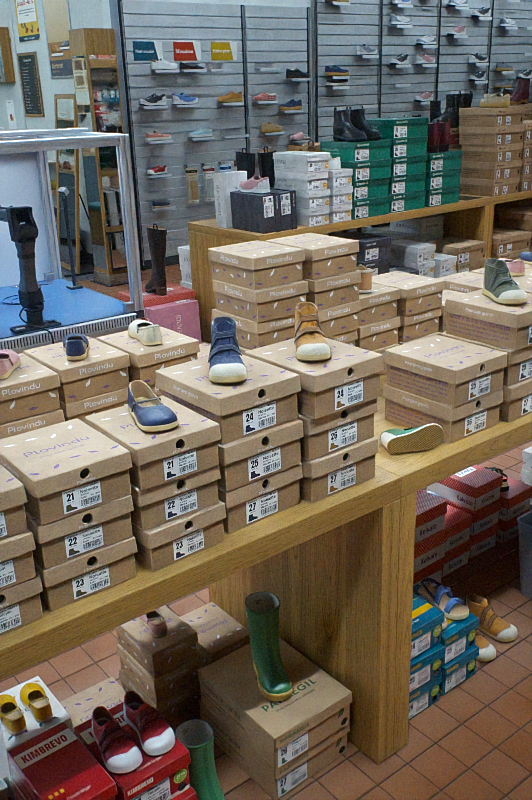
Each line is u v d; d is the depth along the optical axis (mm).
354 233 5729
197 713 2300
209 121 7991
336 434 1740
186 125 7846
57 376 1812
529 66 10747
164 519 1508
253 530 1647
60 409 1839
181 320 5382
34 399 1797
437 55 9629
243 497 1626
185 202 8060
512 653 2500
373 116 9293
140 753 1729
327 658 2166
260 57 8162
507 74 10521
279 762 1968
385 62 9194
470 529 2958
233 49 7944
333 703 2039
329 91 8810
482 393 2026
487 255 6327
